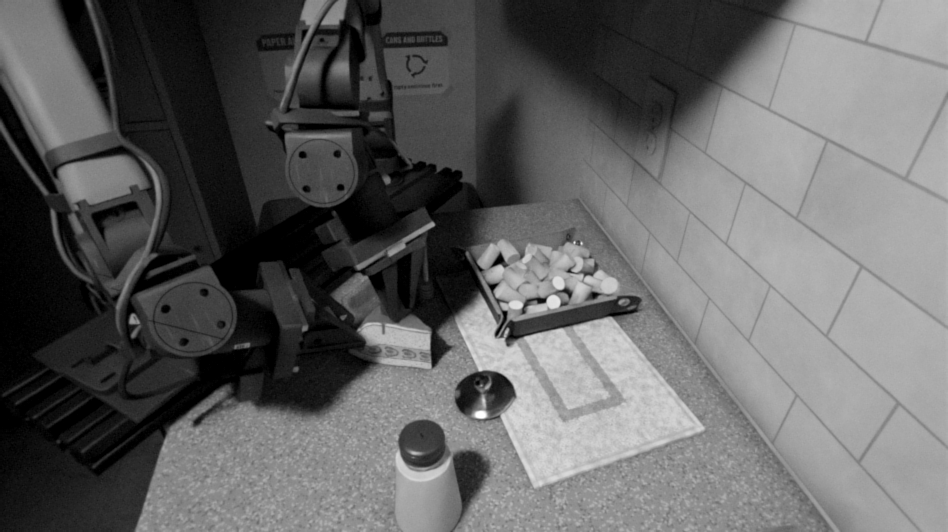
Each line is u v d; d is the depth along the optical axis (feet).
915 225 1.236
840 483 1.546
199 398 1.981
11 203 4.213
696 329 2.188
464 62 5.840
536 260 2.413
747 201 1.791
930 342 1.235
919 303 1.249
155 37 3.927
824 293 1.520
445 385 2.043
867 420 1.429
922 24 1.166
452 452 1.799
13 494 4.842
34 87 1.331
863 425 1.444
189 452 1.791
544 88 3.704
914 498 1.322
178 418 1.905
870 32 1.287
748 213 1.793
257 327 1.636
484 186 6.204
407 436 1.424
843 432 1.513
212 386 2.021
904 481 1.343
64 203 1.612
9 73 1.318
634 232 2.624
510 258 2.499
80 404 1.789
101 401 1.849
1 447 5.248
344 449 1.805
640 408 1.942
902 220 1.265
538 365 2.115
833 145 1.430
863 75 1.319
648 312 2.409
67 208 1.617
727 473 1.742
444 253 2.790
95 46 3.751
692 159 2.071
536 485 1.686
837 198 1.437
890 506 1.392
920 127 1.197
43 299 4.723
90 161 1.402
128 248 1.445
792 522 1.607
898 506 1.369
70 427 1.710
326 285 2.466
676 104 2.133
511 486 1.697
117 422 1.728
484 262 2.521
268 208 6.034
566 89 3.300
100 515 4.686
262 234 2.680
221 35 5.179
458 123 6.216
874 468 1.426
